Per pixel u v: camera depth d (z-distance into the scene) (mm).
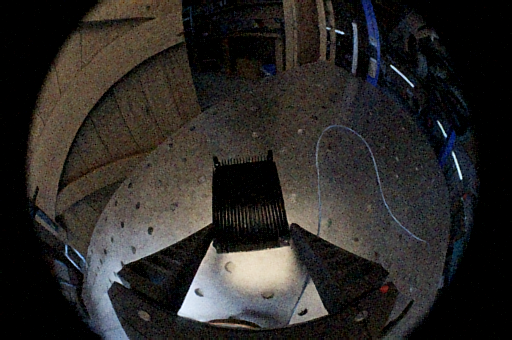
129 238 149
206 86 2018
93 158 280
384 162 200
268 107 285
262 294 127
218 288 124
